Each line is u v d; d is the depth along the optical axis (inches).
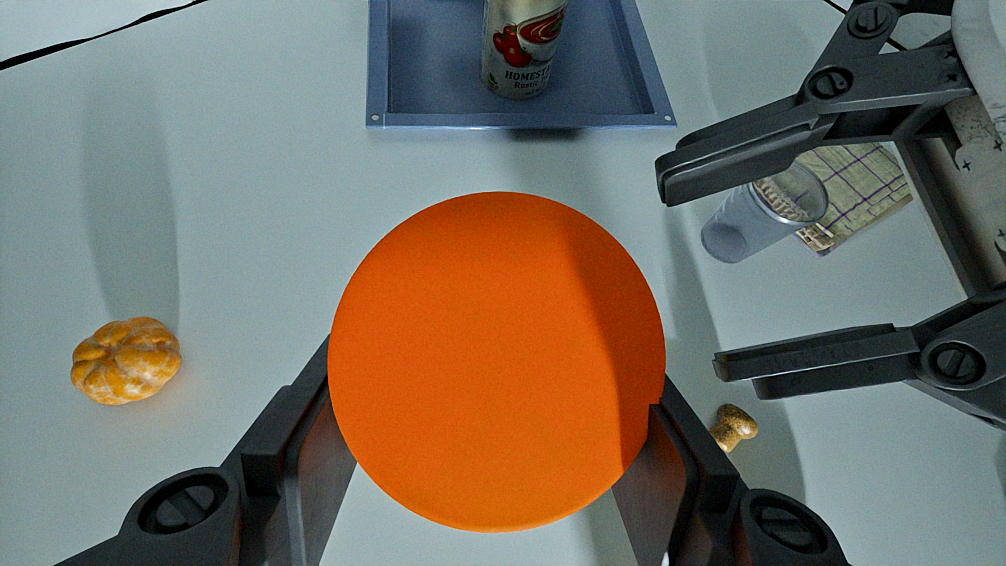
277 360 13.04
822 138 4.85
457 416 3.09
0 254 13.46
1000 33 3.74
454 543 11.61
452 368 3.09
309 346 13.31
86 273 13.50
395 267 3.07
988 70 3.81
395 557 11.34
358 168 16.19
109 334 11.34
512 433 3.12
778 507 2.56
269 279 14.05
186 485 2.33
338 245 14.81
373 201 15.67
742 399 14.13
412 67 18.54
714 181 5.26
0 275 13.20
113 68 16.83
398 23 19.56
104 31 17.46
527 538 11.84
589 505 12.35
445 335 3.09
